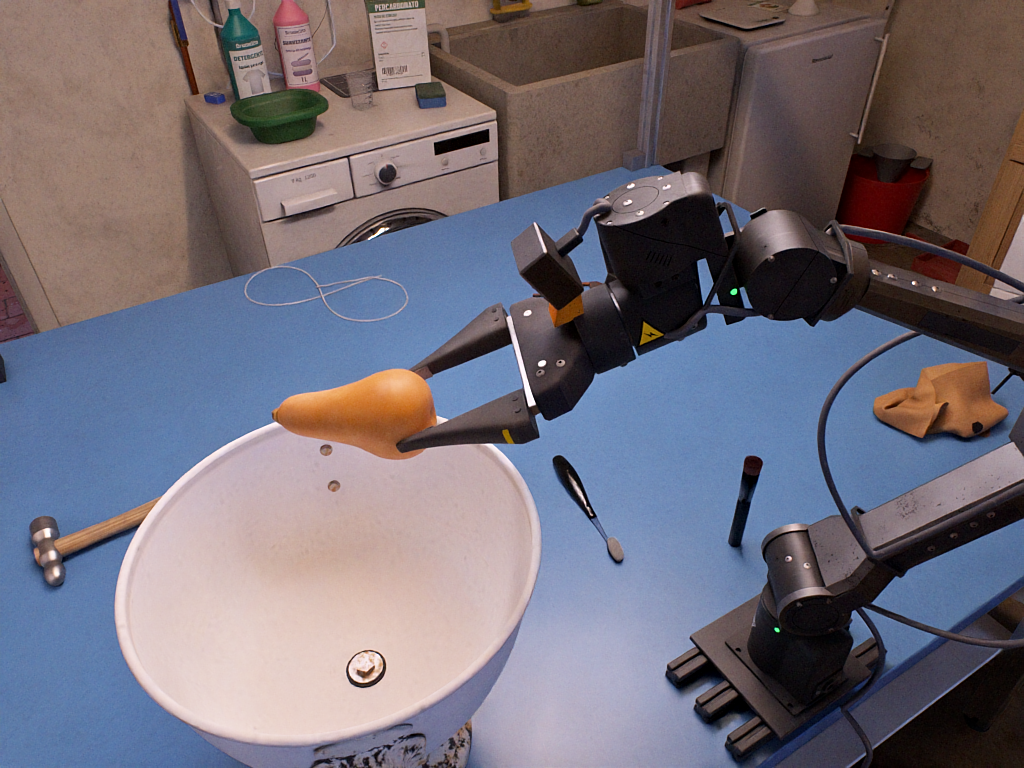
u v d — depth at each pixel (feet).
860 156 9.987
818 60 7.611
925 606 2.859
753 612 2.756
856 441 3.550
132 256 7.112
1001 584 2.927
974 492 2.065
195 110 6.229
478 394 3.883
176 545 2.096
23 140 6.193
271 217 5.515
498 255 4.975
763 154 7.908
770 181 8.193
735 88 7.522
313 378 4.019
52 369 4.138
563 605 2.900
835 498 2.088
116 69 6.277
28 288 6.747
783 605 2.266
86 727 2.579
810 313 1.678
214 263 7.559
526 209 5.477
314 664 2.296
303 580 2.429
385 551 2.492
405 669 2.279
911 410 3.527
